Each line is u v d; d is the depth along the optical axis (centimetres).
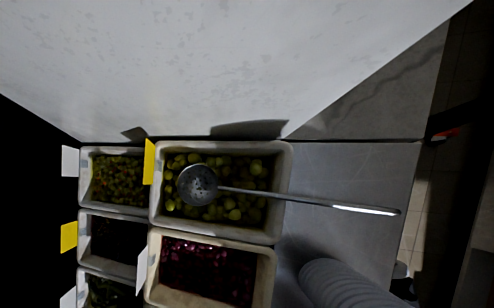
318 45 10.7
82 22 10.4
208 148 32.0
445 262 87.1
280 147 27.9
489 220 71.2
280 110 19.8
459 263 82.2
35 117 176.8
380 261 27.8
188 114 23.2
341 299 21.8
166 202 36.3
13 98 22.5
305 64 12.4
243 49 11.5
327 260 29.9
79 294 54.1
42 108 25.3
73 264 174.3
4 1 9.5
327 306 23.3
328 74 13.2
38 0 9.3
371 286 22.3
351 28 9.4
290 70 13.1
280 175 28.5
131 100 20.4
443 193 86.0
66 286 180.0
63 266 179.3
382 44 10.3
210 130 29.3
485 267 75.5
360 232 28.4
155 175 35.6
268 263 29.9
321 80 14.0
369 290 21.4
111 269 49.1
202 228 33.1
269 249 29.6
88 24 10.5
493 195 70.9
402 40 9.9
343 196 28.8
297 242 31.5
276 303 33.4
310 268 30.0
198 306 36.9
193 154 34.6
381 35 9.7
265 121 23.4
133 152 44.2
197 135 33.0
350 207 23.7
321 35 10.0
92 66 14.6
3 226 208.5
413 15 8.5
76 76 16.3
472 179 80.8
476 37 79.0
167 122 27.0
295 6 8.5
